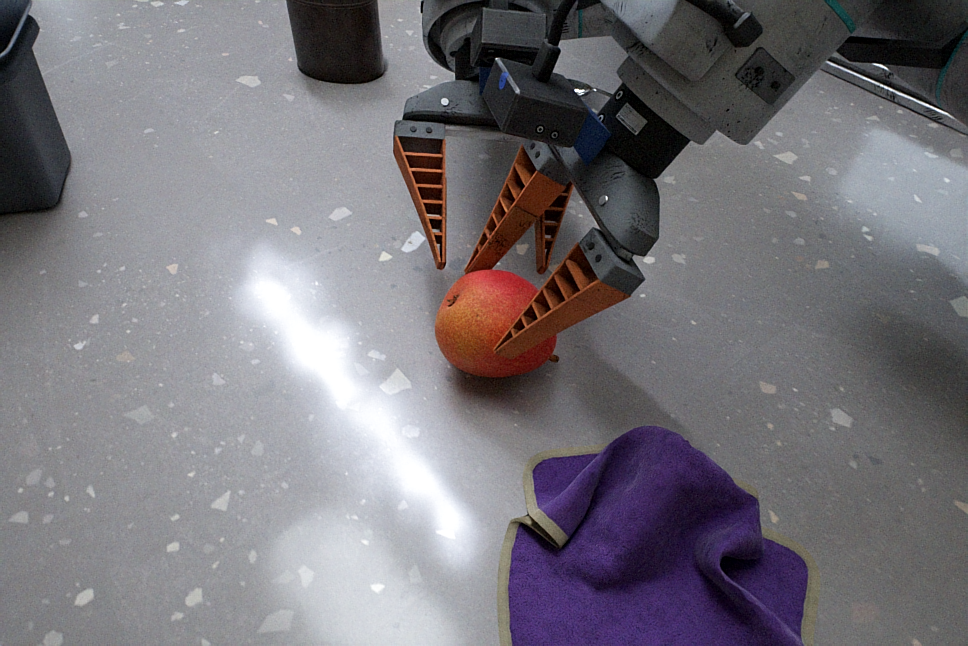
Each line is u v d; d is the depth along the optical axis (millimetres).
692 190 644
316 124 711
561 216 496
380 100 744
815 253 588
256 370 495
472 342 446
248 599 387
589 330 525
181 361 500
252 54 808
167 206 618
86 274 559
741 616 374
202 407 473
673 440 386
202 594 388
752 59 332
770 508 428
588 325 529
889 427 470
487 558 404
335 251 581
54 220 603
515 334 424
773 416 474
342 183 644
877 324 533
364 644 371
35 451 448
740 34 307
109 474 438
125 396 478
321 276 561
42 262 567
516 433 462
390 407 475
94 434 457
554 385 490
